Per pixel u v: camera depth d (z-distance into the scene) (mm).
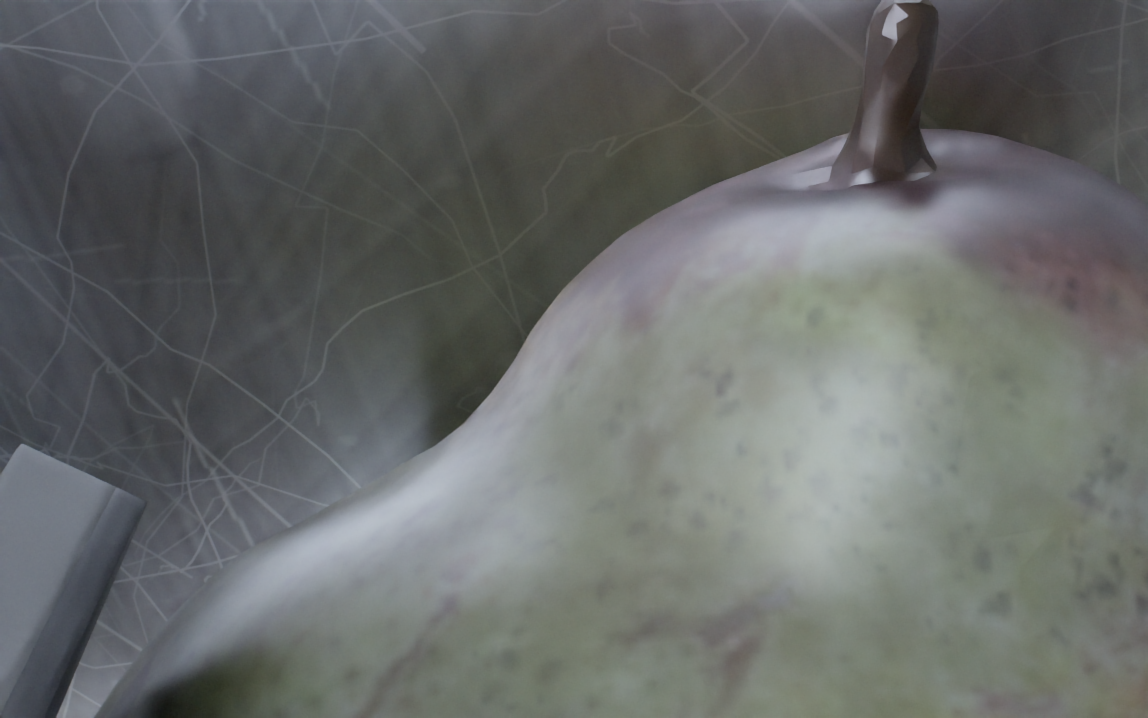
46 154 132
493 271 137
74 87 129
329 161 133
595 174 134
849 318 107
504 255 137
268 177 133
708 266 111
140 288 137
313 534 111
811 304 108
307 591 106
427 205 135
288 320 139
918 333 106
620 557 102
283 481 146
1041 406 106
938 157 122
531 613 100
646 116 132
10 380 141
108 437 143
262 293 138
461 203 135
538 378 113
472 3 128
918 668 99
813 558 102
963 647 100
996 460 105
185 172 133
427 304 139
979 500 104
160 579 150
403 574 104
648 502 104
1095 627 103
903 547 102
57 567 94
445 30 128
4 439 143
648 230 119
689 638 99
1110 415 108
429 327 140
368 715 98
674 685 97
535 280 138
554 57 130
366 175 133
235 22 127
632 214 136
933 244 109
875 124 117
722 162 134
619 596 101
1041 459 105
